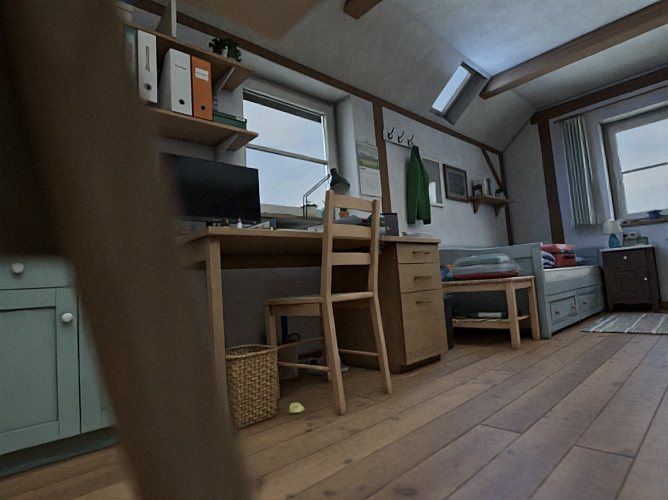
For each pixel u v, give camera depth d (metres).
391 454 1.082
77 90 0.087
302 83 2.780
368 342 2.171
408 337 2.005
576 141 4.241
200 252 1.392
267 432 1.320
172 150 1.969
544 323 2.671
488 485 0.881
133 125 0.095
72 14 0.088
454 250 3.206
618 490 0.813
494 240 4.500
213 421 0.100
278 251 2.075
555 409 1.323
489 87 3.798
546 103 4.481
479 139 4.487
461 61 3.413
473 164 4.349
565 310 2.983
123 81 0.094
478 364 2.079
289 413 1.504
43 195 0.129
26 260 0.124
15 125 0.126
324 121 3.051
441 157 3.865
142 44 1.611
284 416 1.473
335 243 1.882
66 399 1.178
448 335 2.554
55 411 1.161
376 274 1.742
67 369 1.189
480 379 1.780
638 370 1.704
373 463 1.036
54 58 0.085
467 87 3.935
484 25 2.980
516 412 1.326
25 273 1.145
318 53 2.674
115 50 0.094
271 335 1.720
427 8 2.747
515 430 1.176
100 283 0.089
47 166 0.112
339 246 2.048
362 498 0.869
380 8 2.652
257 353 1.428
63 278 1.210
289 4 0.282
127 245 0.091
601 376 1.665
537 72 3.496
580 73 3.823
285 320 2.173
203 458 0.097
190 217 1.822
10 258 0.121
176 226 0.099
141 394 0.089
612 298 3.770
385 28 2.789
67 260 0.124
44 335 1.166
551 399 1.427
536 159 4.652
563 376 1.715
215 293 1.310
